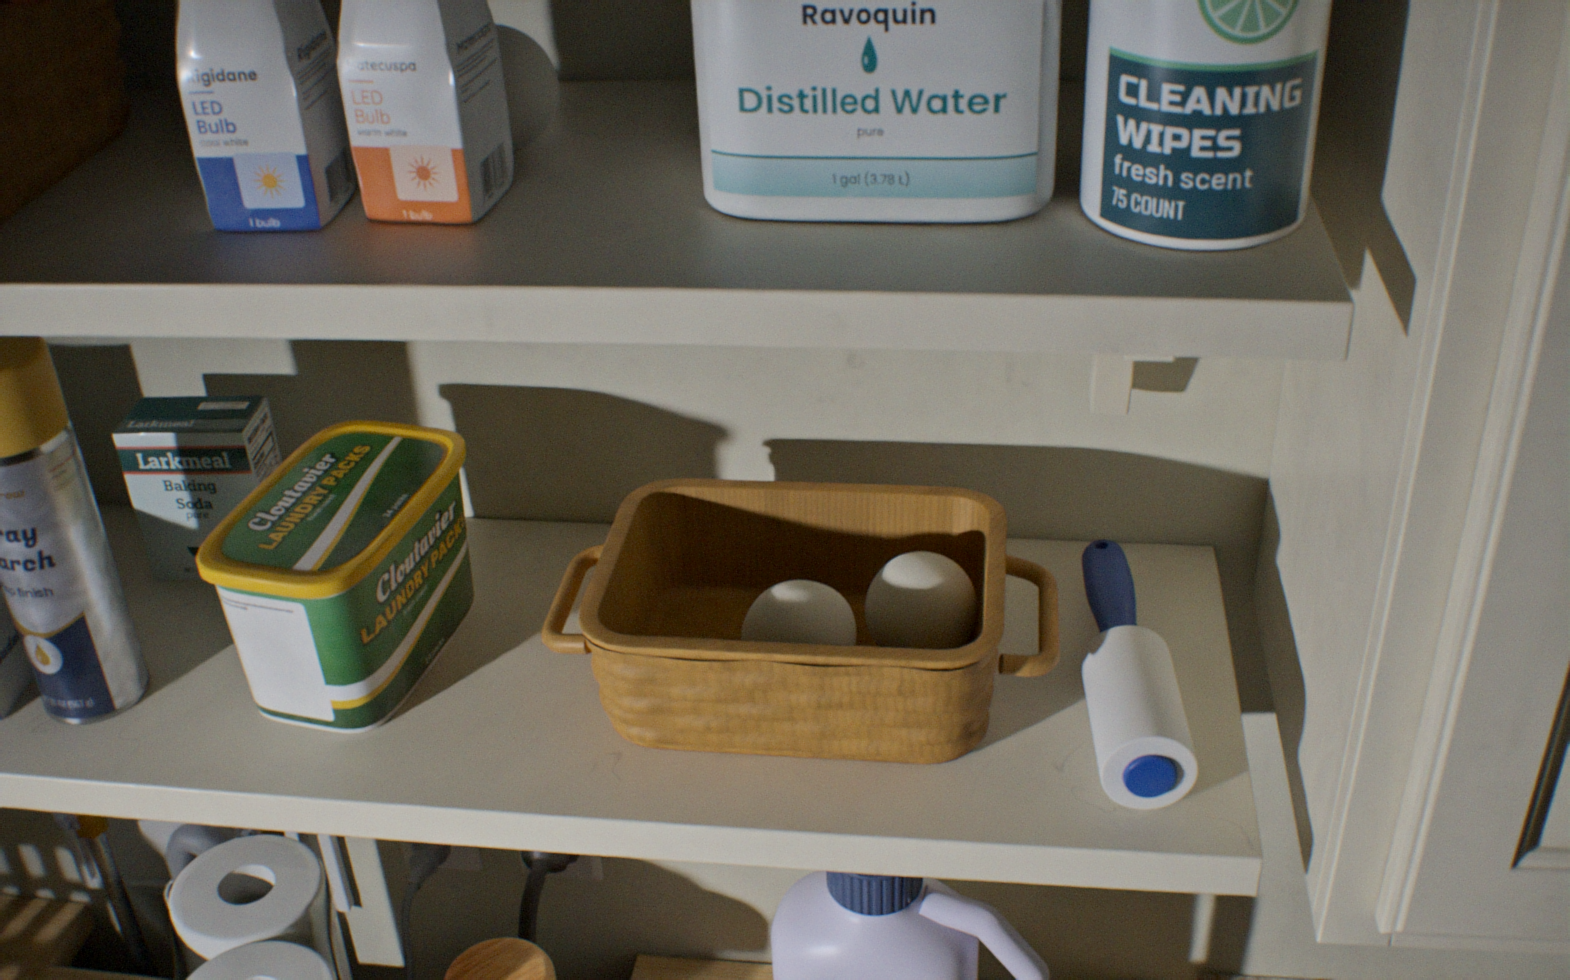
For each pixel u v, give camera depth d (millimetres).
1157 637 933
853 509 1015
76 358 1143
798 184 754
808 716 902
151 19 996
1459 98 624
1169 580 1058
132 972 1516
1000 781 904
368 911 1416
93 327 766
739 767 925
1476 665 709
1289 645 961
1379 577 740
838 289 704
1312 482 909
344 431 1041
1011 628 1023
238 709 990
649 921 1370
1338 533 834
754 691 897
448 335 741
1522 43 584
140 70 1016
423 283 732
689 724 917
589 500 1146
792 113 736
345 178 818
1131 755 858
